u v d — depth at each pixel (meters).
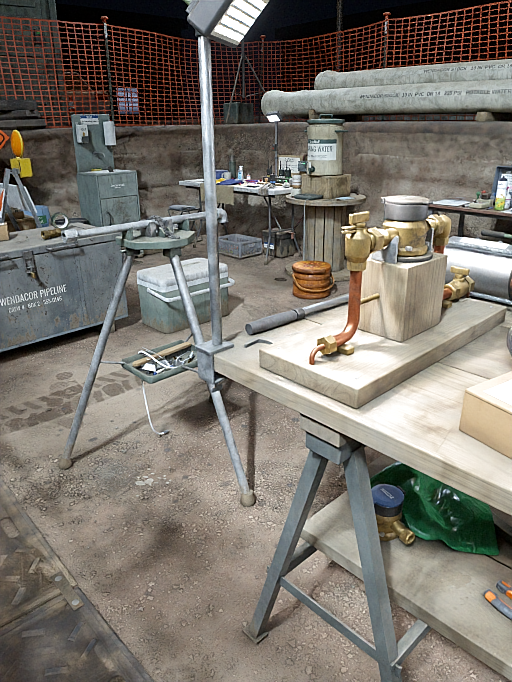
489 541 1.232
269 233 5.149
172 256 1.805
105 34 6.298
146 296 3.535
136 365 1.990
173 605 1.493
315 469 0.996
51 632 1.400
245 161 6.655
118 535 1.760
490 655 0.970
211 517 1.842
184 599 1.513
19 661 1.316
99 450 2.238
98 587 1.554
